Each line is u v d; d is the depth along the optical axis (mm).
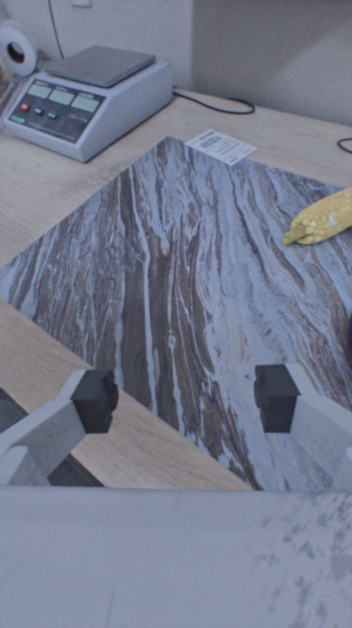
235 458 207
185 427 221
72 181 419
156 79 480
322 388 231
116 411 231
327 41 405
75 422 82
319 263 304
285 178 391
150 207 373
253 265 307
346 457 54
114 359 256
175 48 535
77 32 631
